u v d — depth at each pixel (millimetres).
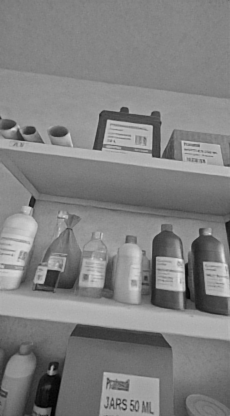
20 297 367
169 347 486
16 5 1025
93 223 900
